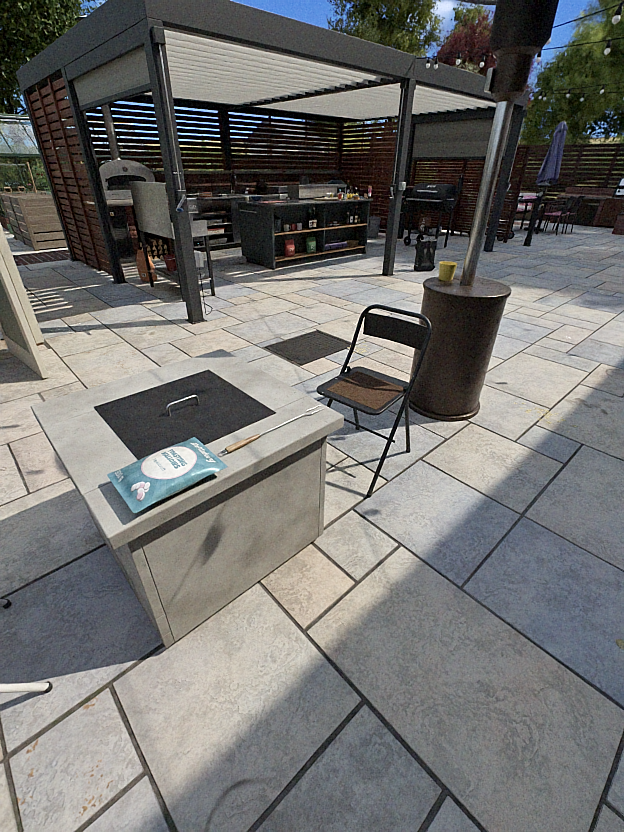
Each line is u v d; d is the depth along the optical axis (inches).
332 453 87.00
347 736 43.50
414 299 190.52
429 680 48.34
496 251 306.31
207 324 158.07
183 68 167.98
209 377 62.28
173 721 44.56
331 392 73.65
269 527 54.71
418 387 99.59
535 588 59.12
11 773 40.59
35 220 288.43
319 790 39.63
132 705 45.85
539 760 41.71
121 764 41.22
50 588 58.55
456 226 374.71
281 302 184.65
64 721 44.40
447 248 315.77
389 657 50.62
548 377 119.77
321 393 73.64
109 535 35.59
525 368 125.05
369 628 53.82
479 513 72.09
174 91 222.44
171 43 135.86
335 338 145.88
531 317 168.77
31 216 285.99
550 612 55.90
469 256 85.54
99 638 52.41
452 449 88.51
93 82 153.38
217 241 296.85
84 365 124.70
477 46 722.79
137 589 49.79
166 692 47.04
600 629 53.80
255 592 58.34
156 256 262.54
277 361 128.21
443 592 58.50
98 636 52.63
